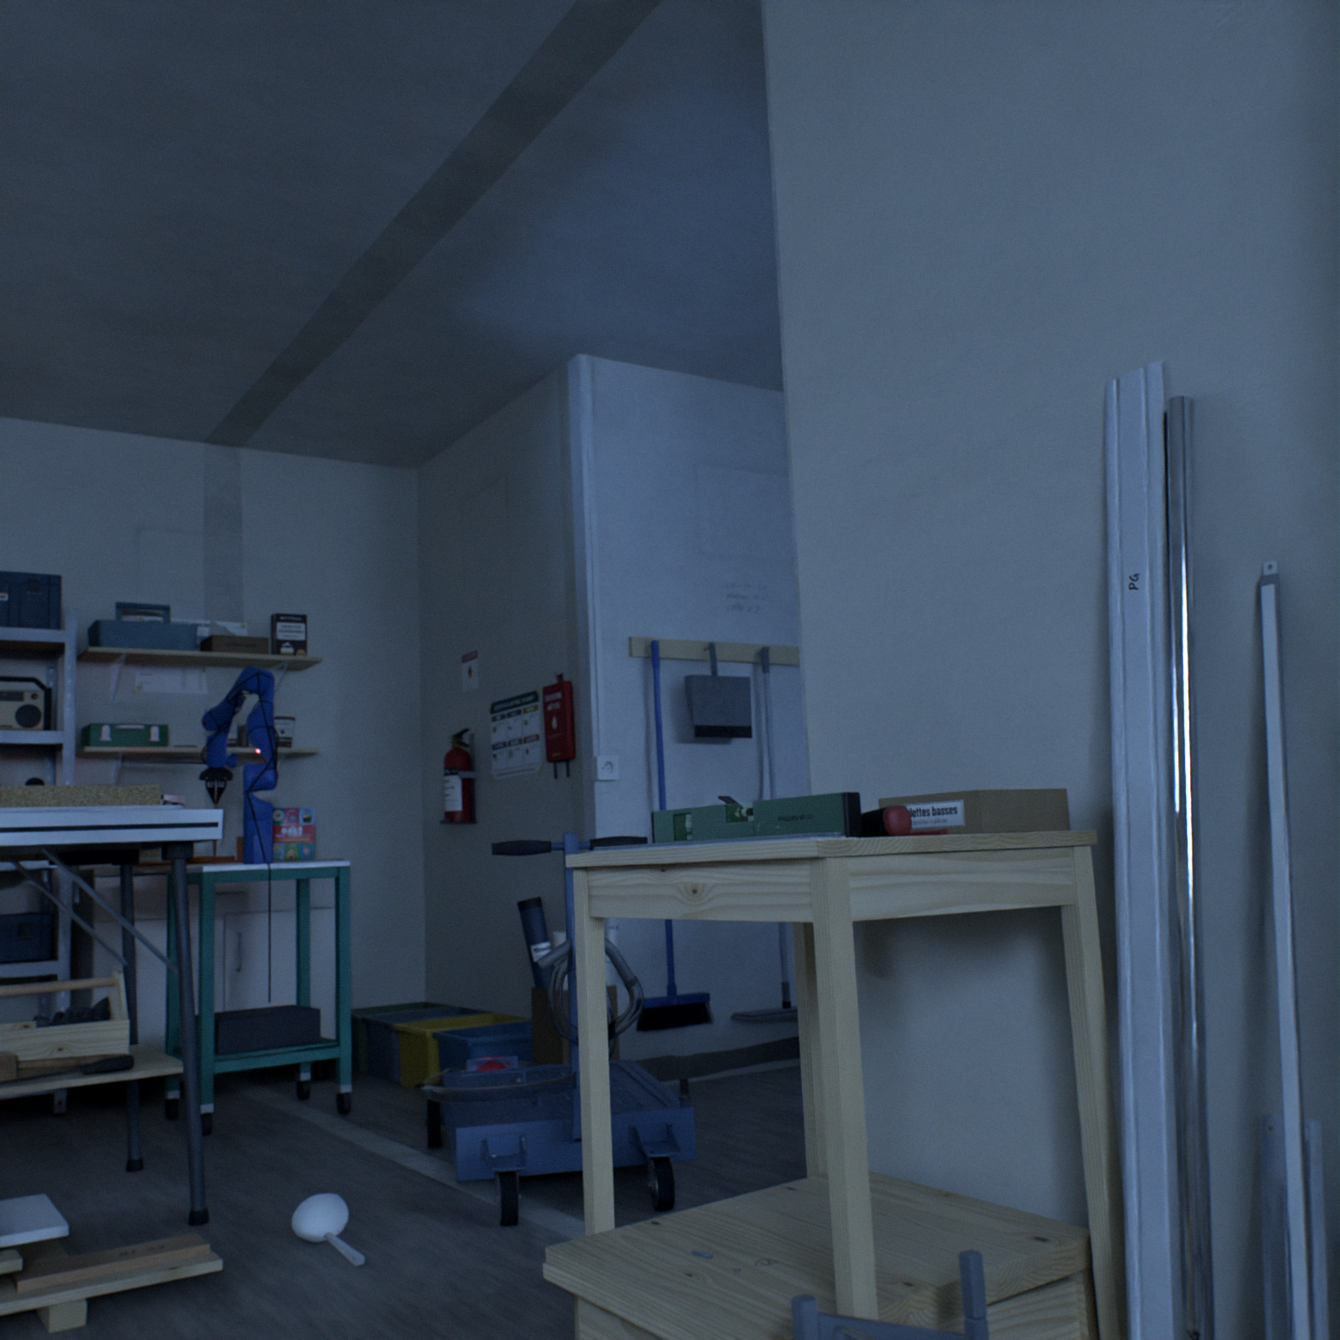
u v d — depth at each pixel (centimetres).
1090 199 166.6
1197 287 153.1
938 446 187.6
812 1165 194.2
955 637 183.3
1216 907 147.9
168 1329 225.3
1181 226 155.2
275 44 287.0
